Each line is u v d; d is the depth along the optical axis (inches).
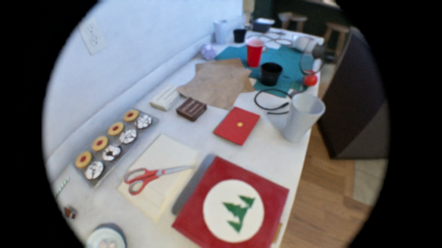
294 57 32.66
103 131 21.81
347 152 42.57
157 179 16.69
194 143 19.53
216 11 36.82
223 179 13.68
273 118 21.49
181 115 22.52
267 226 11.07
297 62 31.15
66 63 15.02
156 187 16.11
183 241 12.82
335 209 38.62
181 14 27.80
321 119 54.85
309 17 78.35
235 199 12.54
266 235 10.68
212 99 24.78
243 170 14.12
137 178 16.46
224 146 18.98
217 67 31.01
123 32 19.97
